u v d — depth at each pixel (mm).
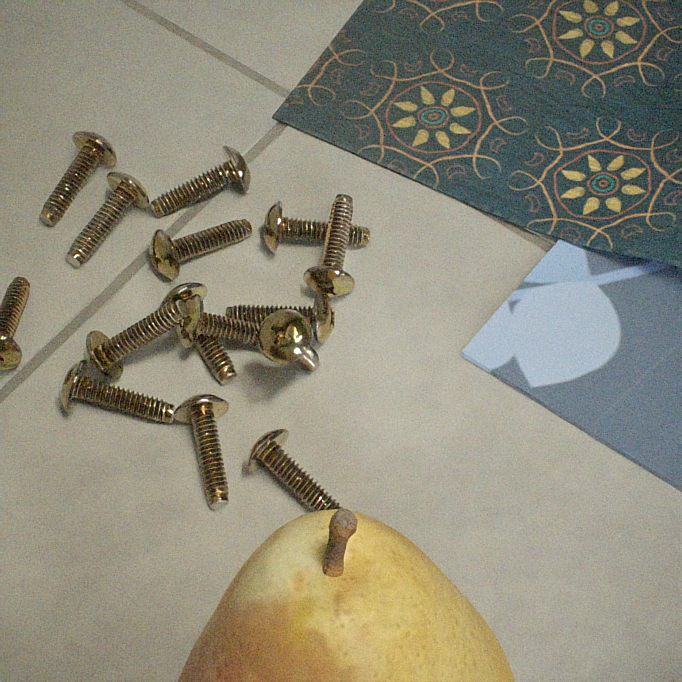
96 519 432
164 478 439
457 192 489
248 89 512
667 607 419
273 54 520
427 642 327
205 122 505
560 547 428
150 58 519
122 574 424
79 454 442
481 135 501
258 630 325
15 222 484
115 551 427
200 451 436
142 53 520
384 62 516
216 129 504
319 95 509
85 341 462
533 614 418
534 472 440
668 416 447
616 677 409
